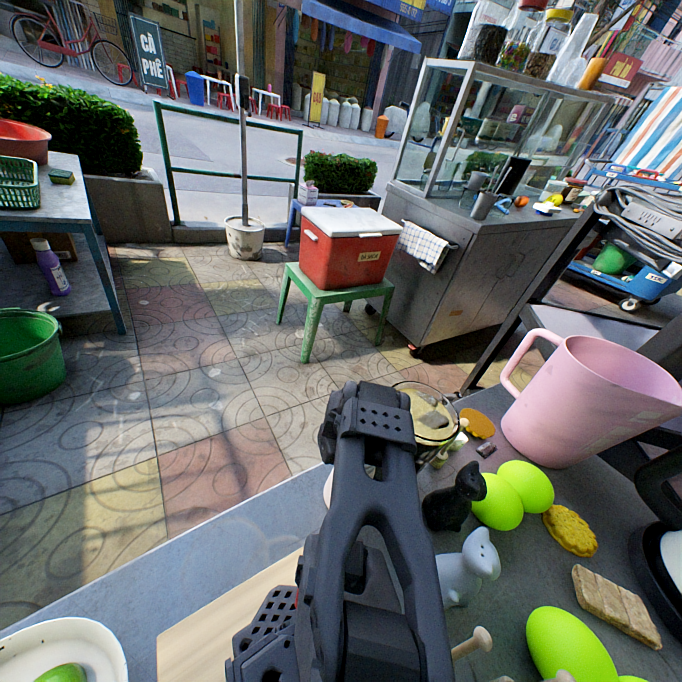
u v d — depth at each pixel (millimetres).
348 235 1359
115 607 318
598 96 1727
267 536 375
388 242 1512
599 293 3215
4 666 282
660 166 4247
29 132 1643
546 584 399
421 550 168
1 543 939
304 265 1579
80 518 999
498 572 305
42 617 309
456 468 492
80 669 282
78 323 1626
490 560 305
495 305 1870
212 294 2037
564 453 498
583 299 3039
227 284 2167
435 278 1556
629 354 490
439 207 1454
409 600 161
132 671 292
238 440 1260
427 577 160
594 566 427
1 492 1029
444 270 1504
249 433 1291
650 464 440
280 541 374
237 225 2414
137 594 326
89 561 929
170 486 1095
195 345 1640
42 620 307
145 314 1766
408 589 164
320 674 142
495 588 384
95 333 1591
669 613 393
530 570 406
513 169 1554
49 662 288
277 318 1891
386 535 183
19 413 1223
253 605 319
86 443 1169
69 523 987
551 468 527
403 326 1812
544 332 524
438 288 1552
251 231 2342
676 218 726
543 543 434
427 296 1619
